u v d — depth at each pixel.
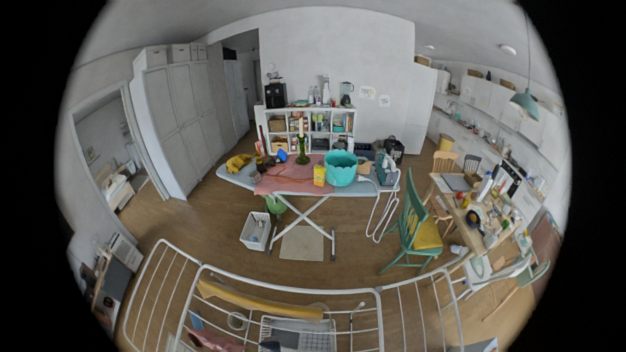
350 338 0.642
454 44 1.360
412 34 1.484
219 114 2.633
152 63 0.815
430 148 3.135
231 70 2.741
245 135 3.859
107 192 0.953
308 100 2.377
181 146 1.699
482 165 1.636
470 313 0.381
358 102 2.321
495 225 0.482
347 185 0.803
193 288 0.309
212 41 1.718
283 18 1.596
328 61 1.990
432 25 1.159
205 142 2.290
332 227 1.532
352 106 2.050
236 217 1.656
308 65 2.048
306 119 2.260
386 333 0.618
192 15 0.838
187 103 1.695
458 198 0.781
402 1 0.893
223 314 0.735
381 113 2.376
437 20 0.941
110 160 1.396
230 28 1.623
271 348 0.206
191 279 0.914
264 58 1.989
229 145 3.132
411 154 2.857
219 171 0.933
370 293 0.948
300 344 0.622
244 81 4.310
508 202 0.556
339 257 1.274
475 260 0.551
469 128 2.034
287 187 0.798
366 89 2.180
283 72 2.126
